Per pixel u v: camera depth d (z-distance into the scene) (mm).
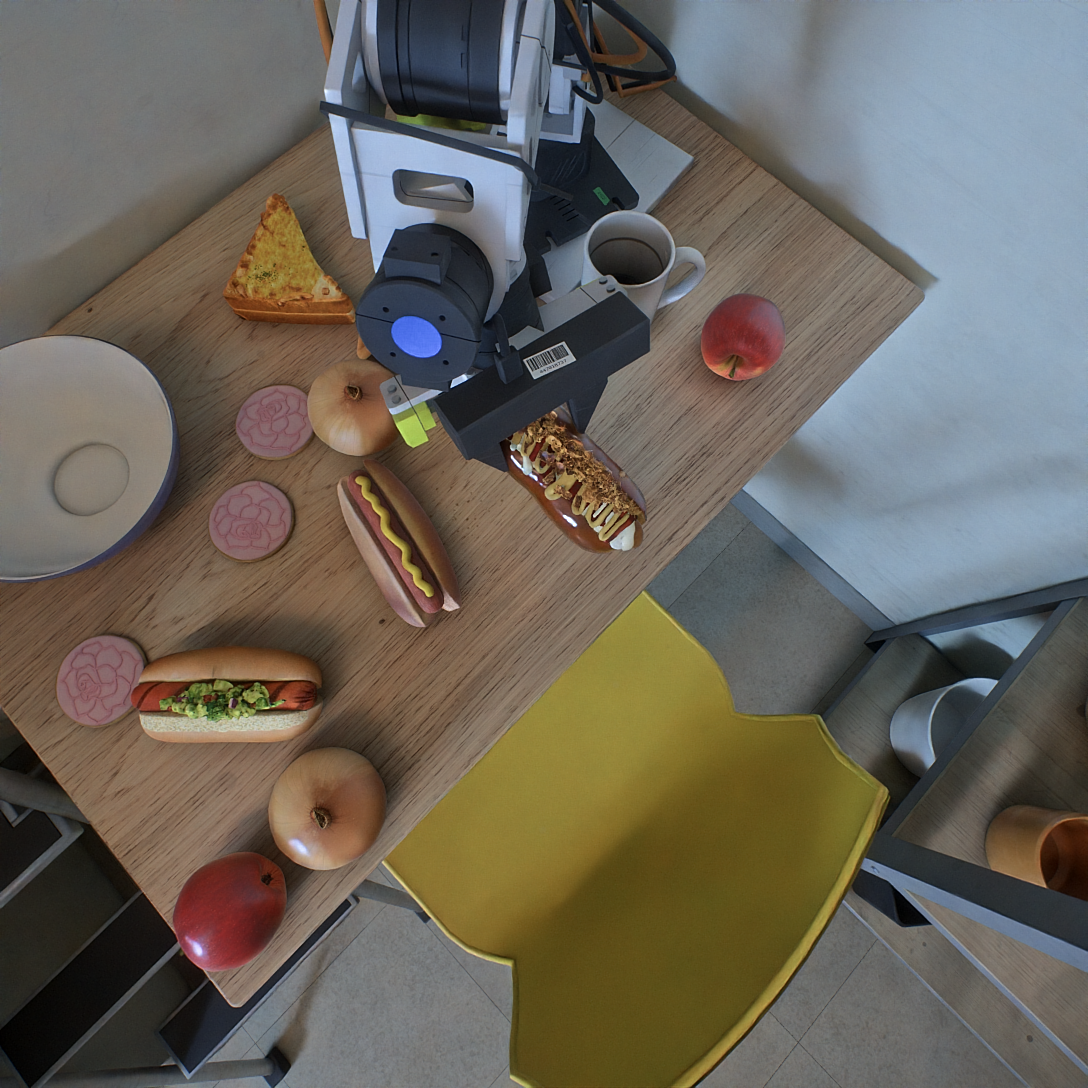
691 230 694
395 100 281
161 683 521
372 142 275
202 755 559
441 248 278
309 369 651
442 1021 1155
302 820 485
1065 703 770
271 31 627
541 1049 582
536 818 819
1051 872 717
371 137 274
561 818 819
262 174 708
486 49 260
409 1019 1156
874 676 1190
